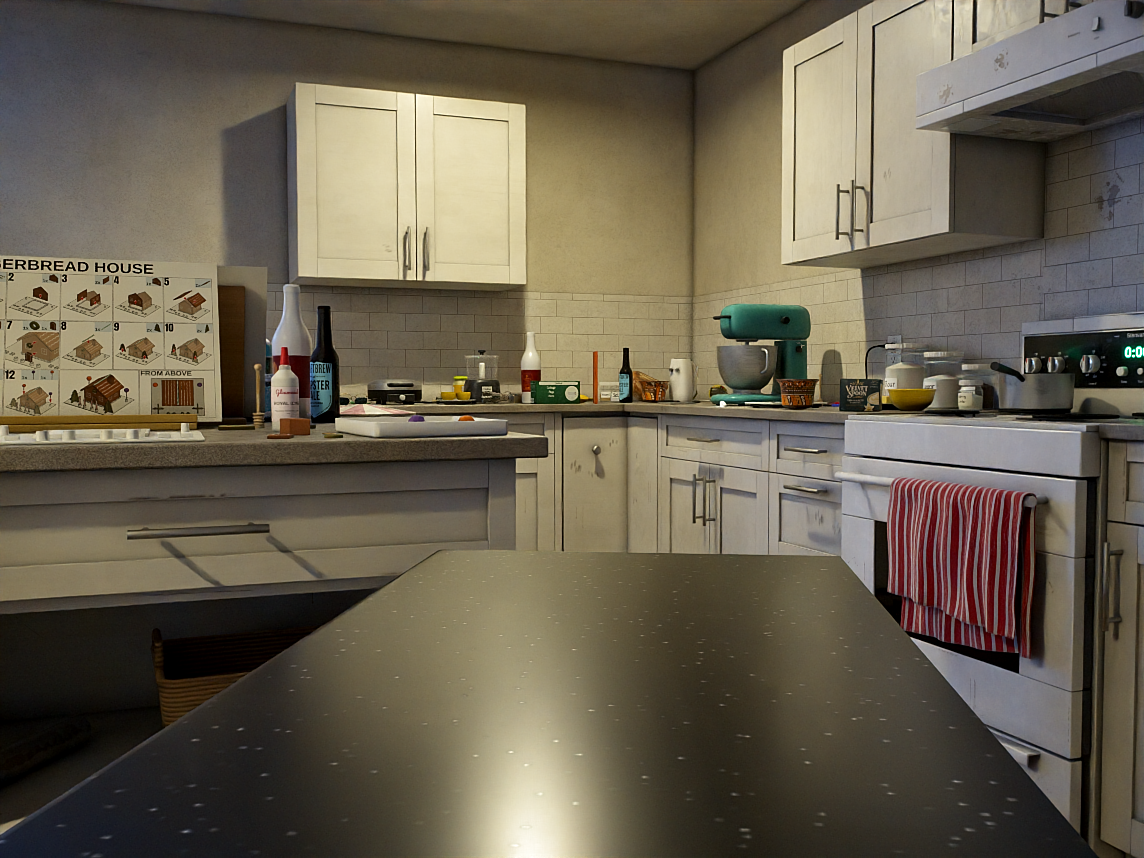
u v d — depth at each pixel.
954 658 2.340
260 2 3.992
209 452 1.337
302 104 3.931
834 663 0.464
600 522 4.147
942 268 3.319
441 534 1.483
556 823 0.295
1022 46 2.410
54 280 1.777
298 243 3.947
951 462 2.349
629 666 0.460
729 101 4.562
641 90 4.774
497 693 0.420
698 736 0.368
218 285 1.921
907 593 2.386
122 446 1.301
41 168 3.924
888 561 2.625
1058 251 2.886
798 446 3.052
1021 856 0.274
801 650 0.487
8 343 1.717
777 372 3.806
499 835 0.287
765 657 0.475
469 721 0.385
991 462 2.235
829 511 2.914
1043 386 2.607
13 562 1.292
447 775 0.332
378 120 4.041
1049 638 2.085
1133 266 2.663
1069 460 2.041
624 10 4.082
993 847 0.280
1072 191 2.838
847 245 3.242
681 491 3.757
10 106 3.879
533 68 4.588
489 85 4.521
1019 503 2.067
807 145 3.448
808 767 0.338
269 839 0.285
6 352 1.712
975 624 2.182
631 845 0.281
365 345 4.374
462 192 4.171
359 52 4.320
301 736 0.369
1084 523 2.030
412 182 4.090
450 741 0.363
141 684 1.869
